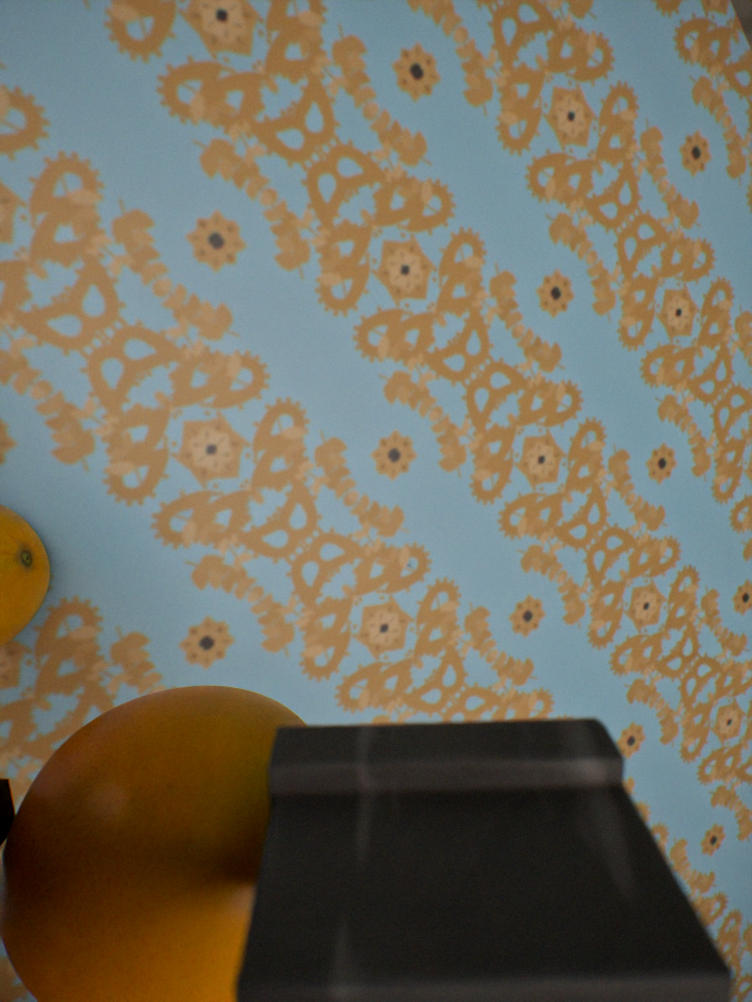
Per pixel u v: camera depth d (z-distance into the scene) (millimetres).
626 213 374
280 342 307
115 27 263
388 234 320
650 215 381
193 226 285
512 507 371
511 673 387
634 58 361
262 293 300
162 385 289
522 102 338
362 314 320
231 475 306
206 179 284
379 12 303
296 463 318
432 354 338
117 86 266
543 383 368
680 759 456
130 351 282
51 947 103
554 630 396
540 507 379
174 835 105
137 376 284
